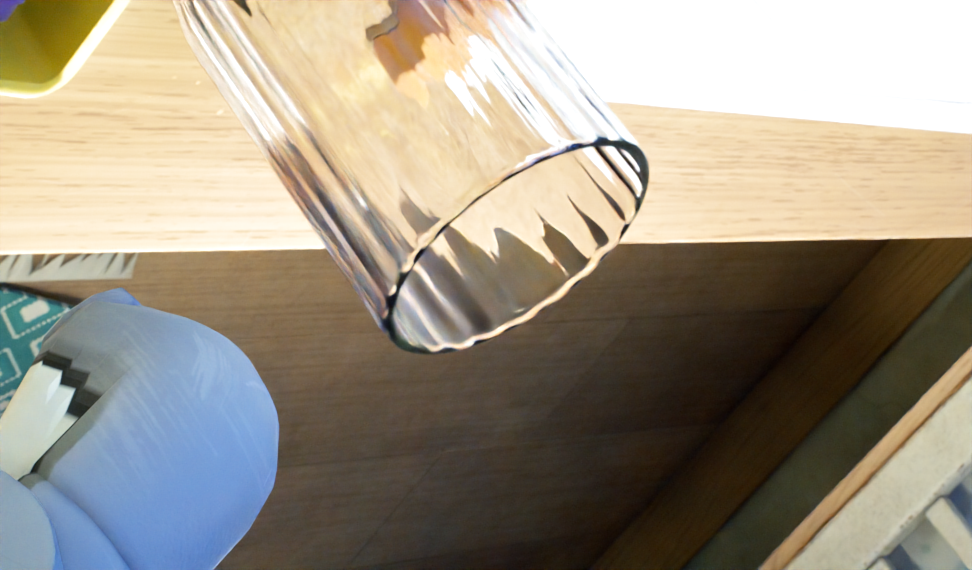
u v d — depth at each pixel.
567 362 2.783
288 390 2.487
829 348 3.056
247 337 2.367
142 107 0.644
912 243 2.985
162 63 0.634
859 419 3.042
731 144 0.835
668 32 0.723
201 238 0.704
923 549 2.285
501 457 2.878
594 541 3.225
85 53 0.568
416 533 2.909
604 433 2.986
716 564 3.171
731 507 3.147
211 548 0.180
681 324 2.870
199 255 2.215
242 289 2.297
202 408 0.179
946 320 2.968
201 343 0.182
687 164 0.828
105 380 0.179
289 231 0.726
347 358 2.503
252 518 0.184
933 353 2.979
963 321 2.955
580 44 0.702
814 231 0.922
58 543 0.171
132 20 0.615
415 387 2.630
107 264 2.135
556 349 2.744
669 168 0.824
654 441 3.084
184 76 0.643
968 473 2.230
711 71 0.753
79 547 0.172
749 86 0.773
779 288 2.942
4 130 0.620
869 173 0.910
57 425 0.178
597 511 3.154
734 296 2.891
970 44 0.834
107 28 0.566
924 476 2.232
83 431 0.176
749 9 0.738
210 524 0.179
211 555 0.181
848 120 0.828
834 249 2.943
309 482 2.664
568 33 0.694
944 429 2.219
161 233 0.691
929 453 2.229
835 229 0.930
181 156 0.669
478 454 2.838
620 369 2.873
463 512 2.936
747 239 0.897
